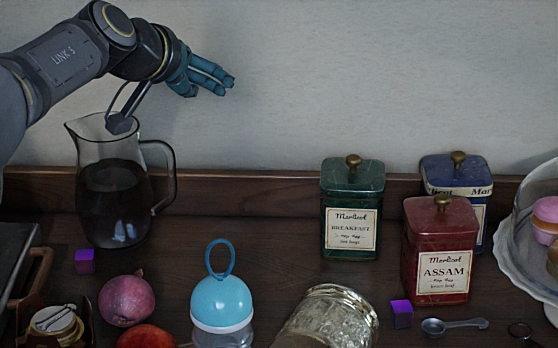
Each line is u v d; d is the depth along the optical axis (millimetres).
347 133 1599
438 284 1424
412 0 1482
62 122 1617
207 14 1511
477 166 1515
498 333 1394
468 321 1394
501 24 1494
